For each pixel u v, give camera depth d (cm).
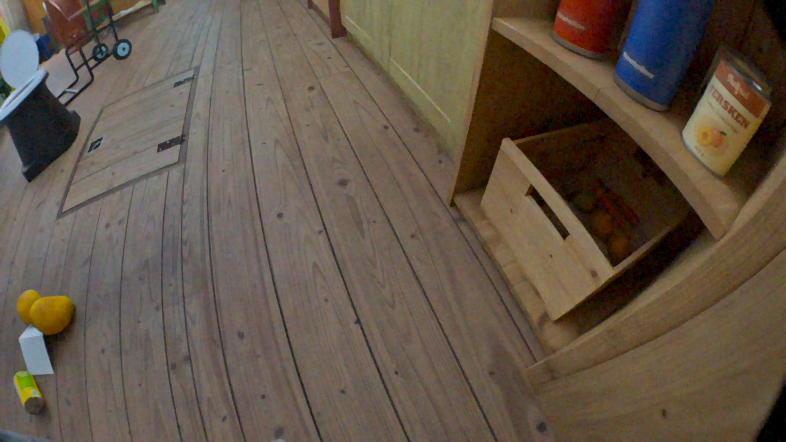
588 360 33.6
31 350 43.7
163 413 45.6
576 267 43.5
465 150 60.7
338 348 56.2
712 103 17.3
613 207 64.2
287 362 54.3
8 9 160.6
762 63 21.9
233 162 86.5
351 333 58.0
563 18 30.8
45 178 89.7
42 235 71.1
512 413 47.1
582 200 63.4
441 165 83.9
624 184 64.9
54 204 79.8
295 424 47.2
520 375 51.4
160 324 57.3
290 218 74.2
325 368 53.8
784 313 7.7
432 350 55.6
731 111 15.1
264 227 72.8
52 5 166.9
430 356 54.9
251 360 54.2
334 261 67.3
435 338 57.0
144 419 44.0
